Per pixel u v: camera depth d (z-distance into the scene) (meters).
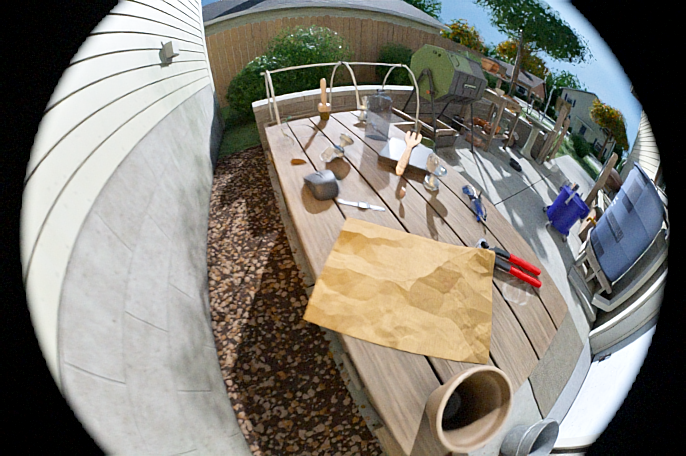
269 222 1.149
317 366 0.686
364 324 0.292
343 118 0.806
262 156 1.640
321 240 0.393
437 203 0.462
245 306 0.832
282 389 0.616
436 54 1.055
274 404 0.571
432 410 0.148
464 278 0.335
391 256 0.369
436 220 0.427
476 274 0.337
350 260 0.364
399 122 1.505
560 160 2.378
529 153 1.907
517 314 0.279
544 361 0.545
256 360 0.681
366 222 0.419
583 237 1.018
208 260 0.973
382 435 0.399
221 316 0.790
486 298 0.306
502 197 1.341
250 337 0.744
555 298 0.282
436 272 0.345
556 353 0.546
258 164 1.559
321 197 0.454
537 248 1.016
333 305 0.312
